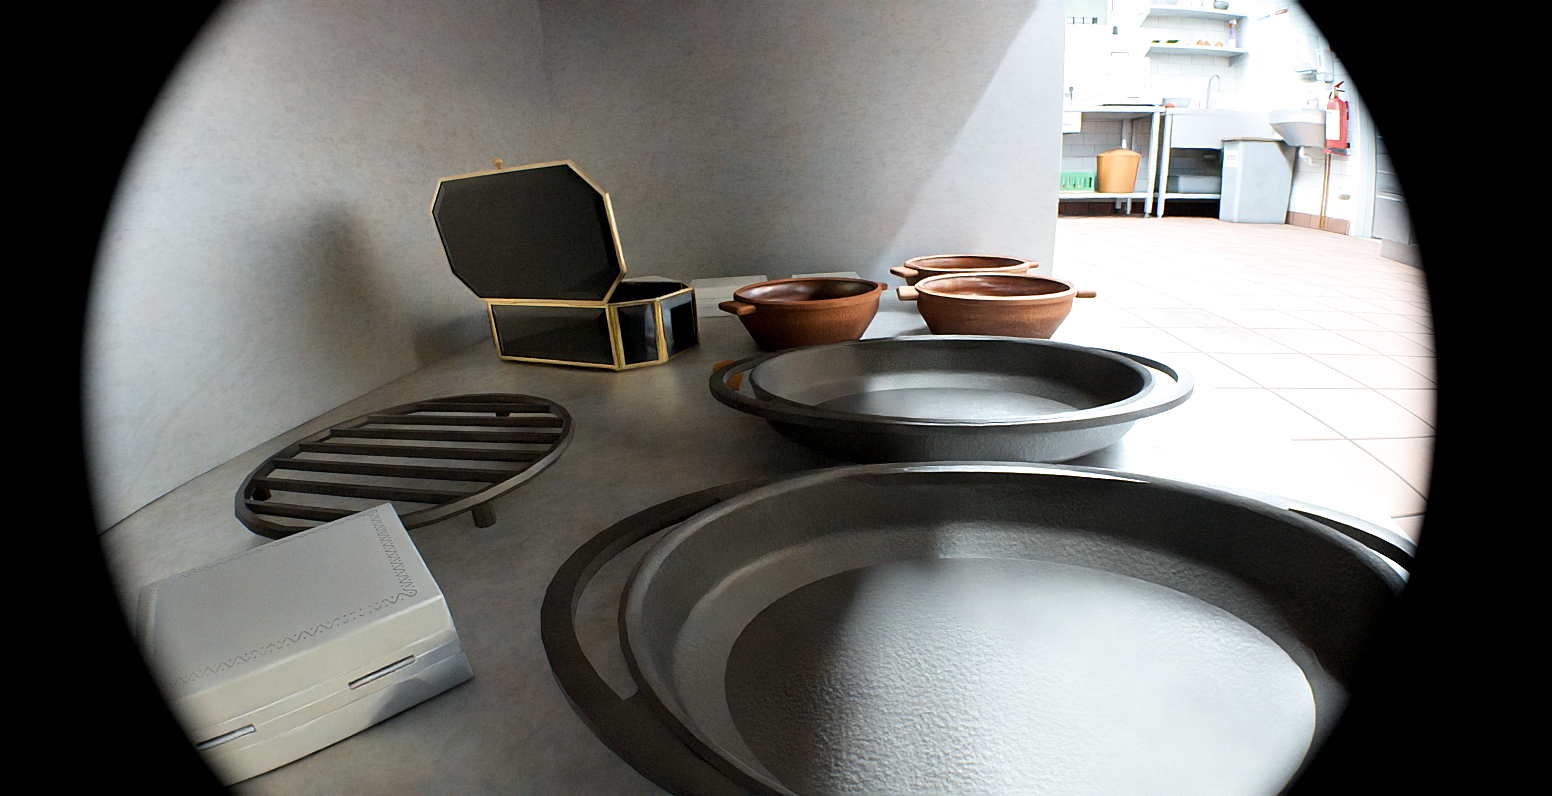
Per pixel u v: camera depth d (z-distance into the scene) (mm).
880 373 412
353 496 279
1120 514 209
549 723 163
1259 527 179
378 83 477
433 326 566
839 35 688
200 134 322
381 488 276
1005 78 675
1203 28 4237
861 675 171
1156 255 2321
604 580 228
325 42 414
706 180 781
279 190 391
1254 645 162
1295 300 1442
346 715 154
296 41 387
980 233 747
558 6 725
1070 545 215
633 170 792
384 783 141
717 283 700
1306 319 1247
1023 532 223
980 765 138
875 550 224
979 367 402
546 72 758
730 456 328
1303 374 901
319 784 139
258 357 381
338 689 151
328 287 441
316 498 303
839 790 135
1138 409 266
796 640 186
